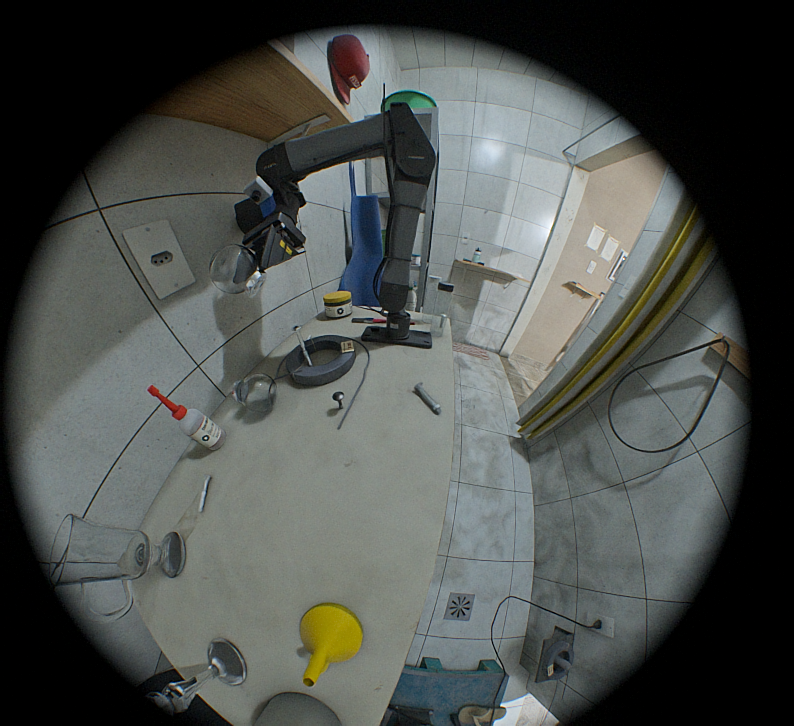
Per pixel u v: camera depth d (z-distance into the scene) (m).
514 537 0.615
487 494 0.811
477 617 0.374
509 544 0.596
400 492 0.189
